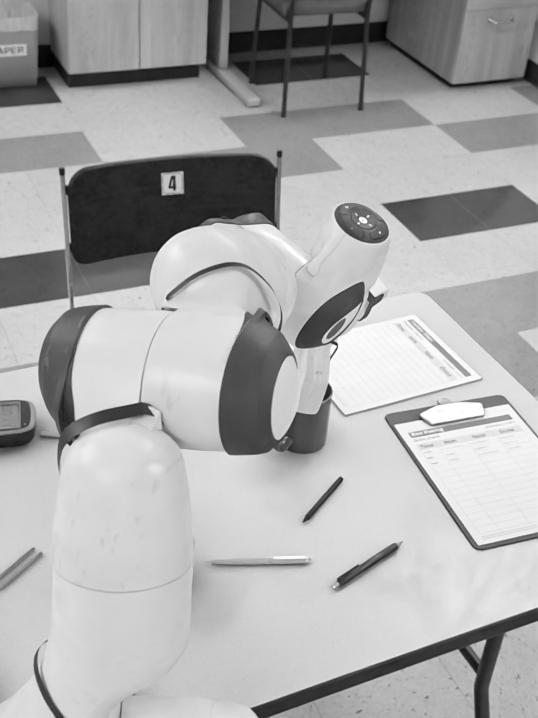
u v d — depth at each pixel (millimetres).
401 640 1355
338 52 5345
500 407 1768
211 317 843
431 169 4297
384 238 1212
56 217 3727
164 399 811
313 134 4492
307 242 3723
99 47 4583
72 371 832
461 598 1422
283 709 1282
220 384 801
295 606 1387
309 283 1186
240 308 870
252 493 1556
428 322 1974
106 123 4415
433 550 1490
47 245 3565
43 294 3317
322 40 5391
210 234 886
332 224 1206
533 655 2303
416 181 4195
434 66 5124
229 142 4359
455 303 3466
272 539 1483
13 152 4121
